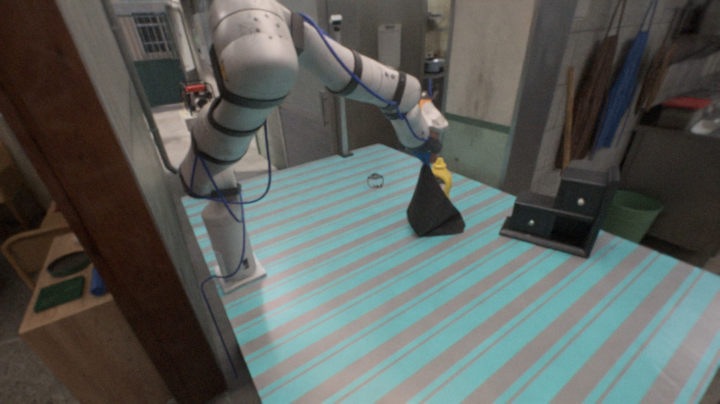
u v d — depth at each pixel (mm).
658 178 2054
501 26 1068
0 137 2881
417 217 959
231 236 769
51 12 741
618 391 554
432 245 945
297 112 2684
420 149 810
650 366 590
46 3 731
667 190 2035
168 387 1342
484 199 1170
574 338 649
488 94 1187
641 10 1515
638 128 2049
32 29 735
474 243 943
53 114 812
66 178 869
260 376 614
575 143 1600
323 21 1910
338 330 697
